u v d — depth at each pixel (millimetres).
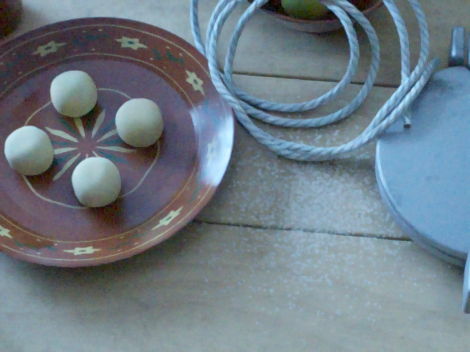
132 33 1009
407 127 952
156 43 1005
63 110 969
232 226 948
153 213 938
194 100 986
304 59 1028
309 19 1012
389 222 952
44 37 1005
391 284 926
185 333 904
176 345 899
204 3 1057
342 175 972
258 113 991
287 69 1022
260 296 919
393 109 964
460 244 906
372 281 927
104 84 999
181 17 1049
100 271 928
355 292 922
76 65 1007
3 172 957
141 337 901
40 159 937
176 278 926
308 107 996
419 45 1037
